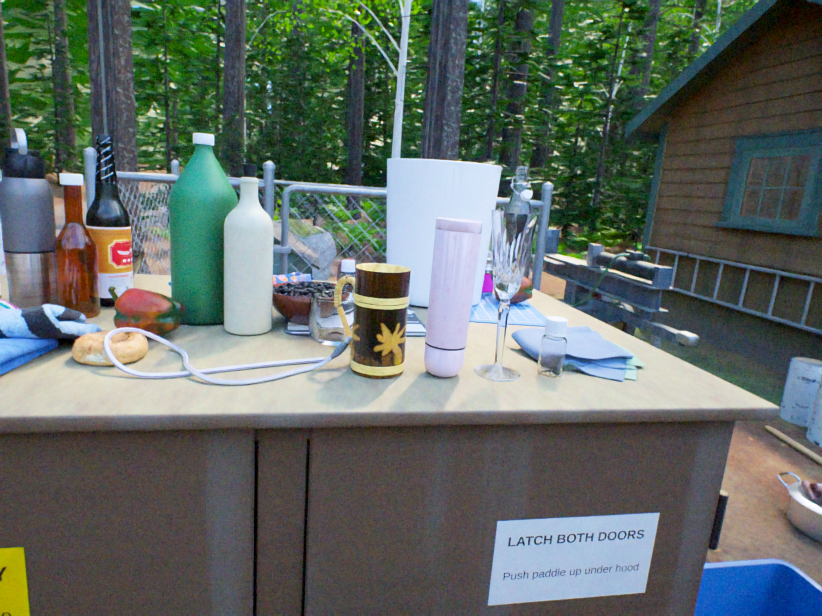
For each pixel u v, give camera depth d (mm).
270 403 584
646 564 747
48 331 656
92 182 2226
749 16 4386
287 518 646
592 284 4372
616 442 693
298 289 900
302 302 850
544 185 2592
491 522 686
